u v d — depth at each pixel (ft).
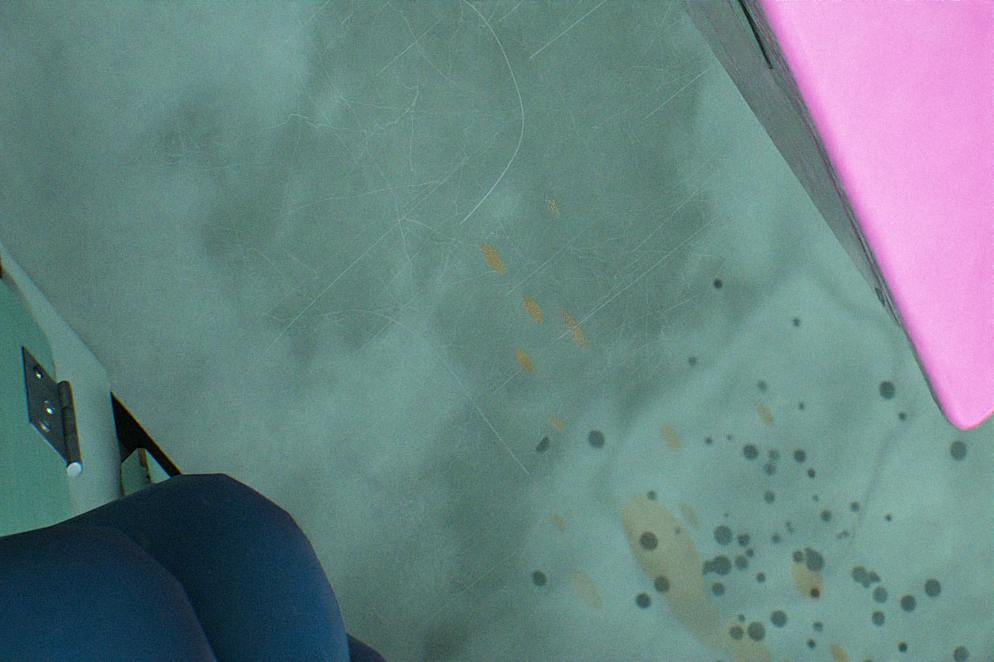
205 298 3.778
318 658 0.283
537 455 4.210
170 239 3.706
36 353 3.203
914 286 1.750
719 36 2.110
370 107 3.775
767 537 4.539
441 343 4.021
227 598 0.275
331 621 0.291
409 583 4.199
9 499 2.772
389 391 4.012
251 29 3.624
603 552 4.371
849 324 4.412
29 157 3.537
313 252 3.835
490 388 4.105
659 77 4.001
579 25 3.889
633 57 3.961
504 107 3.888
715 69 4.045
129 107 3.582
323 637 0.287
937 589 4.803
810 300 4.346
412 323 3.978
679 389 4.293
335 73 3.722
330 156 3.778
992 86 1.706
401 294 3.945
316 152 3.763
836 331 4.404
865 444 4.554
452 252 3.956
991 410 1.841
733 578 4.543
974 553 4.815
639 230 4.110
